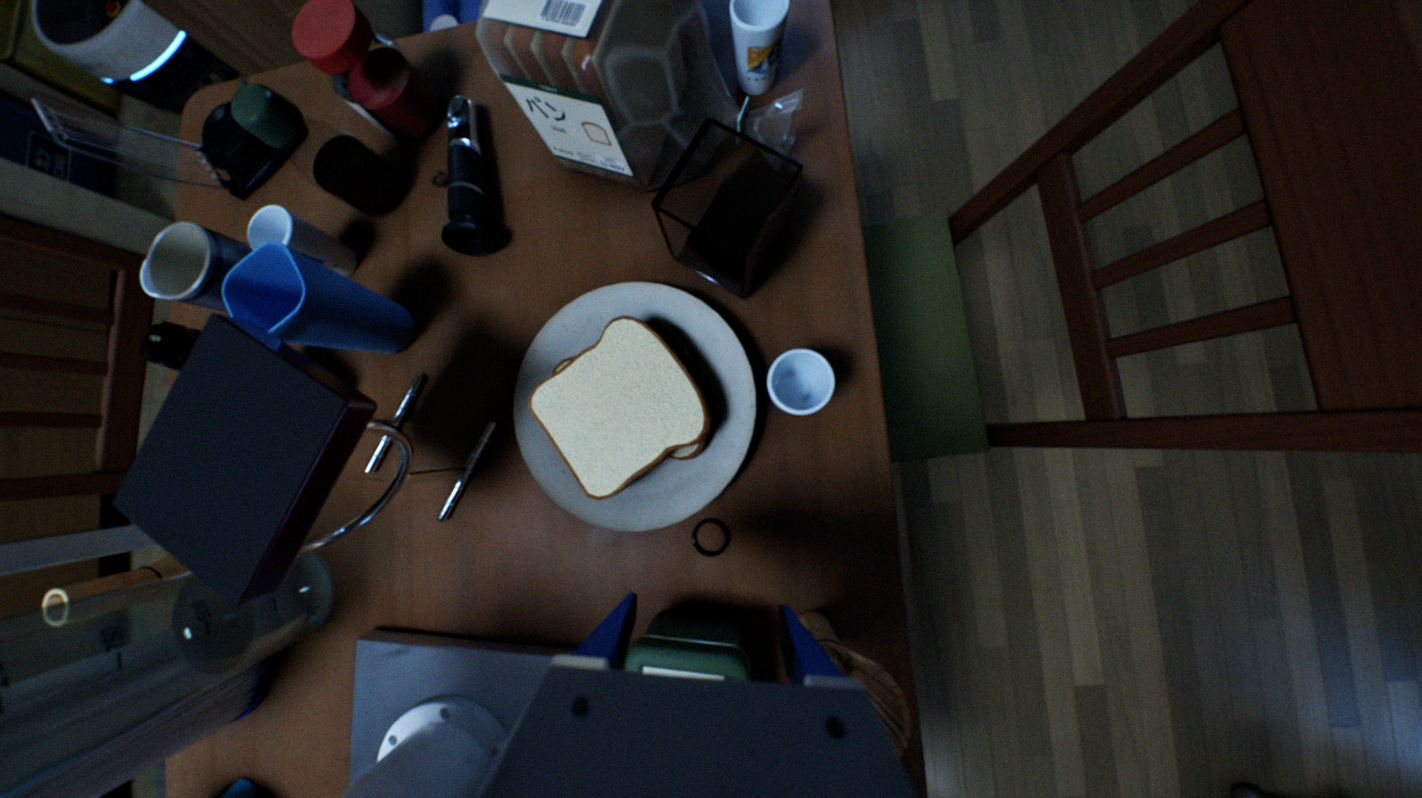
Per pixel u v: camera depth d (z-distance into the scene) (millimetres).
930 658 919
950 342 551
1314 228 240
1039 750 881
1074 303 405
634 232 326
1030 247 957
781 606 207
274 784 328
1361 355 228
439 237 346
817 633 258
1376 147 212
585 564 312
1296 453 865
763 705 127
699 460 295
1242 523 868
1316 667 832
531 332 330
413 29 827
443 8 782
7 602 928
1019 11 999
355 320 281
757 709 125
